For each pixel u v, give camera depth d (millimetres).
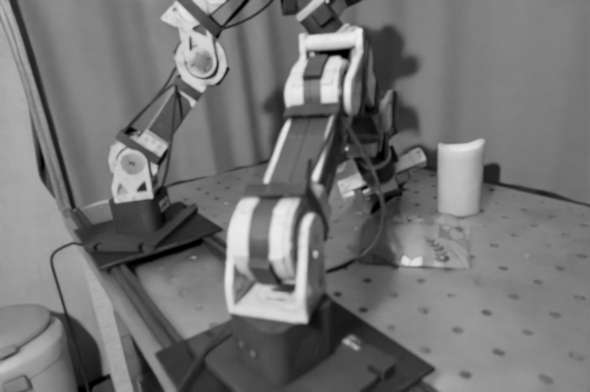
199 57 729
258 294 452
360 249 720
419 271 671
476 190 827
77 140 1052
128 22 1056
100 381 1613
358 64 544
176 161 1203
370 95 634
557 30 827
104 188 1109
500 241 737
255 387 430
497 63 917
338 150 510
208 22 713
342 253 744
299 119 520
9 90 1285
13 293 1408
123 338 1366
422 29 1044
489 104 953
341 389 418
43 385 1231
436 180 1040
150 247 750
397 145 1200
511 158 959
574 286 604
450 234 717
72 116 1037
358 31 553
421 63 1071
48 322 1265
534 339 514
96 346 1588
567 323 536
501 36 897
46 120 999
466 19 948
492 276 642
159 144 766
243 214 417
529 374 466
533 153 920
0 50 1256
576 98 826
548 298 584
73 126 1041
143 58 1094
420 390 430
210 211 981
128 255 747
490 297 595
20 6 934
